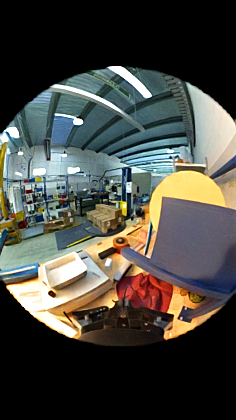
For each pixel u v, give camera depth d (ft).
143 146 30.581
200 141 2.716
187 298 0.506
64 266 0.863
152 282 0.878
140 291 0.785
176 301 0.531
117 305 0.237
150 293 0.762
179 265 0.434
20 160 12.502
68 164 28.076
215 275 0.217
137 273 1.181
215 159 1.274
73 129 15.150
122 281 1.019
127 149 34.847
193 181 0.379
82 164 32.643
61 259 0.878
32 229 5.855
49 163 22.108
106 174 43.438
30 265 0.701
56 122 10.038
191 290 0.301
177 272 0.442
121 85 3.934
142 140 25.197
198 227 0.345
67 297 0.441
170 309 0.440
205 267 0.290
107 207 8.926
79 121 8.594
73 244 5.460
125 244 1.791
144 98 6.832
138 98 6.976
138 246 0.883
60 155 24.362
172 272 0.473
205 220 0.313
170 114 9.664
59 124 11.291
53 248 4.622
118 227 8.470
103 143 28.005
